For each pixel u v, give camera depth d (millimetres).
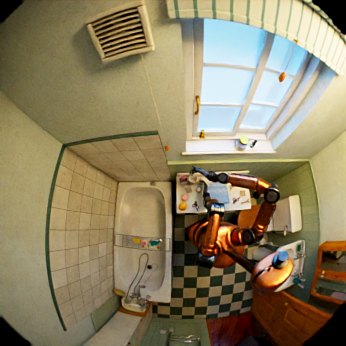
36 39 128
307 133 544
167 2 140
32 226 460
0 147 288
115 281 1170
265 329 493
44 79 295
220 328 1025
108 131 677
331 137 484
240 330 894
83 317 498
